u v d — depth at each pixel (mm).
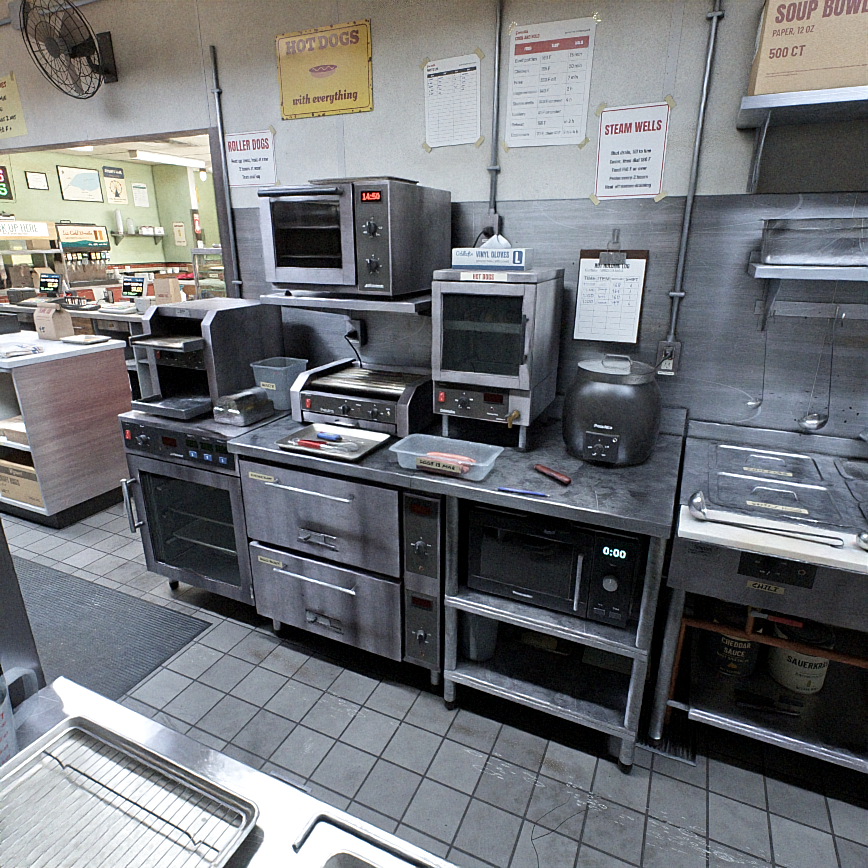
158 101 2591
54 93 2842
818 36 1367
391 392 2016
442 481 1655
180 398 2400
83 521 3234
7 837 612
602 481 1655
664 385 2028
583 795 1644
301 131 2334
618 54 1794
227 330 2248
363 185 1731
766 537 1347
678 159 1810
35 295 5582
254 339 2394
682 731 1855
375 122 2192
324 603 2022
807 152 1669
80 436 3159
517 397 1803
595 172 1921
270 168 2444
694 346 1949
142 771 707
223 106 2455
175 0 2401
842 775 1706
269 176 2458
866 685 1782
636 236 1924
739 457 1842
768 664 1829
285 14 2216
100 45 2628
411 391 1962
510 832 1542
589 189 1944
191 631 2323
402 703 1969
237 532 2181
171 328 2393
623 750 1687
